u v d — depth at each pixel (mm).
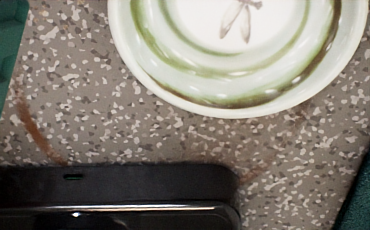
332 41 283
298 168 347
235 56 298
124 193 330
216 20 288
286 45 293
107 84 320
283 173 349
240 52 297
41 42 307
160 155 344
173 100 294
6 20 68
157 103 325
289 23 288
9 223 335
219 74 301
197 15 287
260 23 289
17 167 347
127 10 276
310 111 326
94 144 341
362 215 349
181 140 338
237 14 286
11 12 68
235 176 345
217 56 298
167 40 292
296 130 333
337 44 281
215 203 323
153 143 340
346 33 276
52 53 311
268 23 289
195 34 292
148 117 330
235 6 284
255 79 300
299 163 345
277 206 363
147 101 325
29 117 331
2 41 66
